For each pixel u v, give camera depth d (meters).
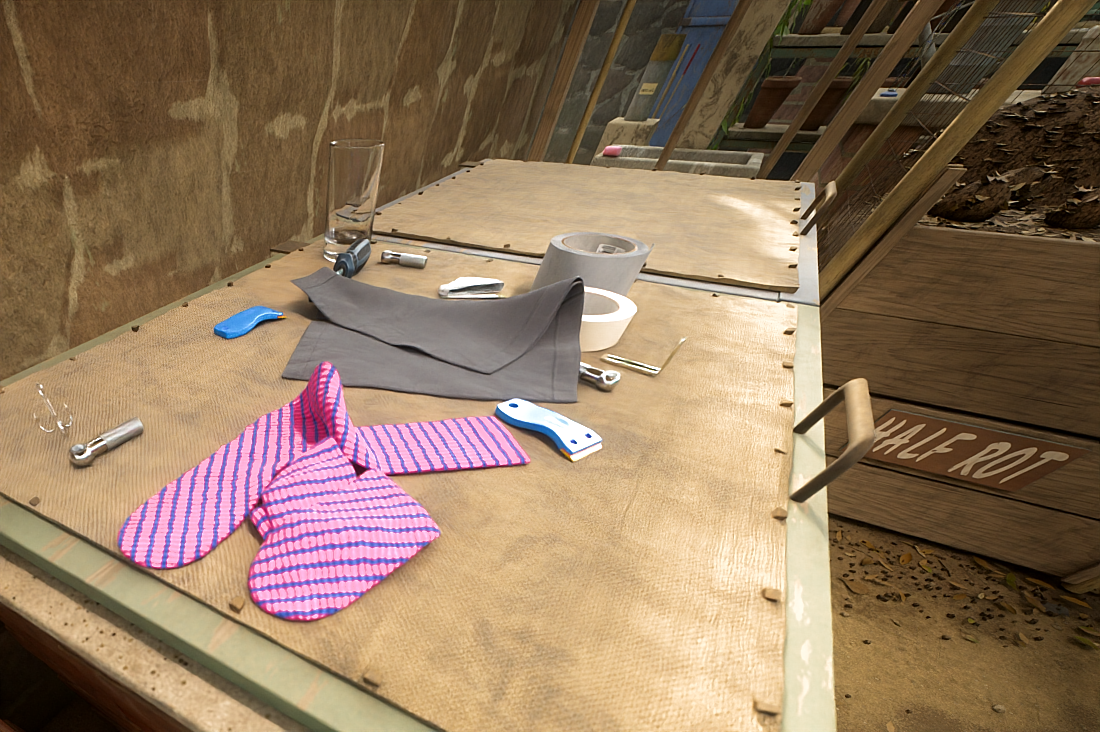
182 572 0.246
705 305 0.452
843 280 0.924
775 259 0.538
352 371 0.379
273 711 0.229
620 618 0.221
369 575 0.233
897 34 0.942
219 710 0.230
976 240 0.816
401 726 0.195
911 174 0.802
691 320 0.432
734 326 0.421
